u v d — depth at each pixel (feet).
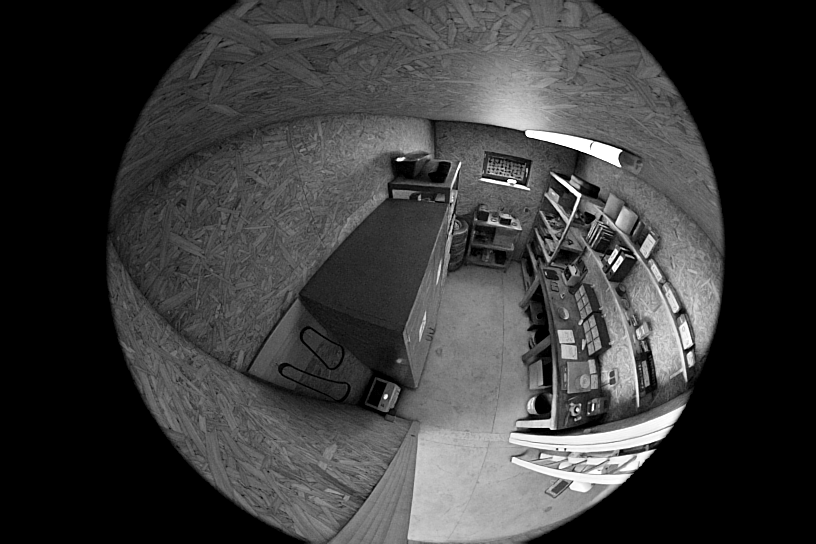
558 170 6.329
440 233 3.063
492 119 3.321
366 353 2.911
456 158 7.902
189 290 0.576
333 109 1.420
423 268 2.261
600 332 3.060
